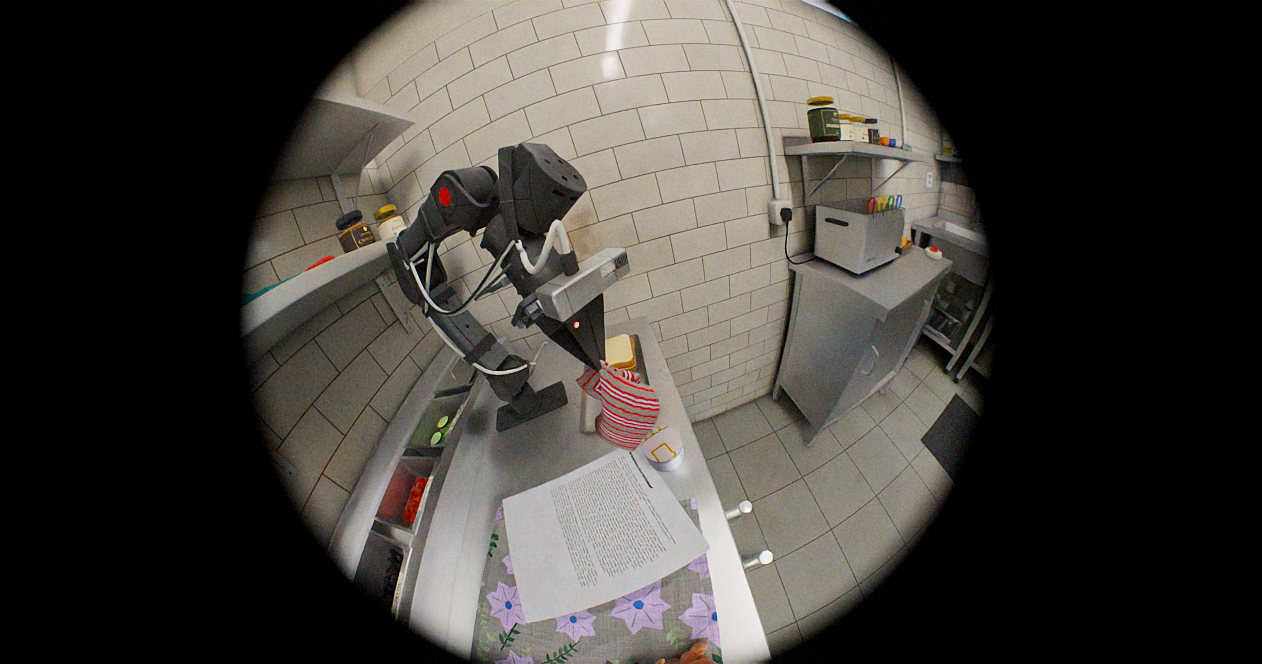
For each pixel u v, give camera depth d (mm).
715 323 866
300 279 118
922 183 545
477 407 445
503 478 341
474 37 283
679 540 205
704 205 634
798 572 393
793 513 614
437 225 215
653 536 218
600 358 265
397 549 185
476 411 437
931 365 683
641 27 334
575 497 293
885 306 372
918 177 530
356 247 278
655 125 504
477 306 717
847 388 582
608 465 332
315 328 233
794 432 932
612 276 197
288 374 152
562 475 332
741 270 759
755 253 730
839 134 359
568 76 407
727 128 511
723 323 871
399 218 387
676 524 225
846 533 414
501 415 477
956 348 498
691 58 392
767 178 594
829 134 373
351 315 335
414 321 551
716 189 610
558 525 254
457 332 352
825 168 567
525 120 459
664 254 704
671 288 768
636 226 651
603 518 255
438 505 235
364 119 198
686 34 346
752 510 709
